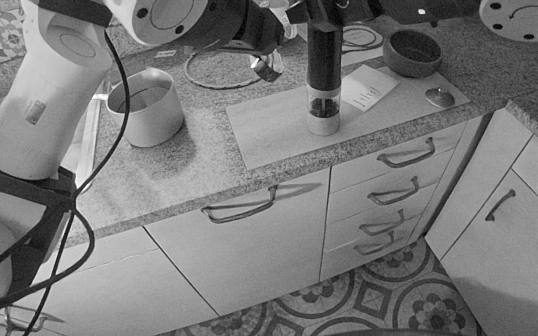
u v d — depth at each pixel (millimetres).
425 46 744
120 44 849
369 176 731
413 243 1360
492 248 856
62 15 219
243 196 622
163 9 188
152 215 510
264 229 740
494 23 190
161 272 733
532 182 667
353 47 807
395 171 758
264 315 1206
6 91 803
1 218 230
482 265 916
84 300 720
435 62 656
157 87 658
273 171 545
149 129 570
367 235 991
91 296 716
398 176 782
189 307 949
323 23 304
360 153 582
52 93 212
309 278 1097
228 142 600
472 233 936
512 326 831
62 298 681
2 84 785
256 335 1154
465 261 1002
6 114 217
